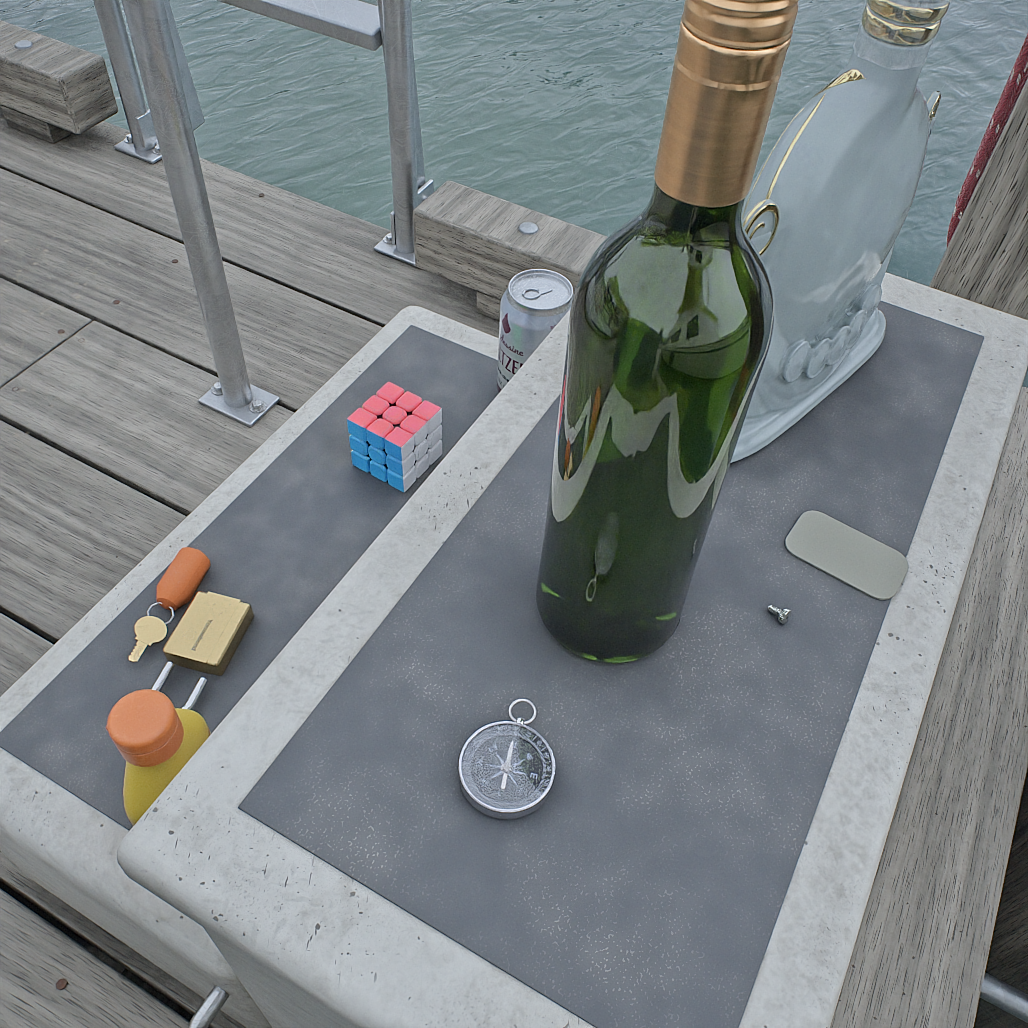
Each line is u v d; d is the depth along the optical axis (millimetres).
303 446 823
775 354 527
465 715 447
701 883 403
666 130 286
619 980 376
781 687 466
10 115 1483
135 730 466
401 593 491
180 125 855
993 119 777
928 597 507
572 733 444
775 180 464
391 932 385
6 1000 717
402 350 910
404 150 1216
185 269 1297
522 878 400
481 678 460
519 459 554
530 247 1160
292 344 1210
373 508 783
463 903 392
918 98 479
